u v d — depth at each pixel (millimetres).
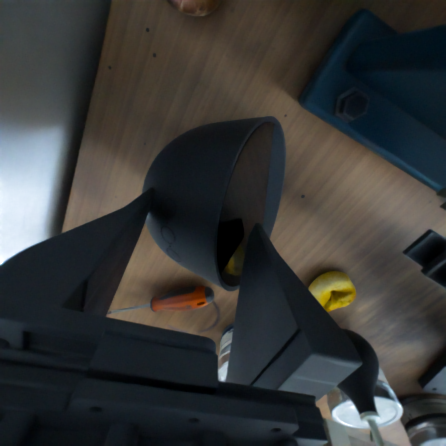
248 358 102
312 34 156
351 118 151
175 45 163
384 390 274
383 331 286
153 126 190
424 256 79
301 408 62
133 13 157
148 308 296
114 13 157
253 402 53
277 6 150
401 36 109
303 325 79
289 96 174
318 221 221
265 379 88
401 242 226
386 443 2063
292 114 179
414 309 266
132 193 220
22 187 192
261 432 54
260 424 52
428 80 98
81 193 224
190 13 135
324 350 73
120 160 206
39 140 185
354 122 161
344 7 148
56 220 272
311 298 94
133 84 177
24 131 167
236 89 174
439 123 137
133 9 156
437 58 87
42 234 257
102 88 180
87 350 57
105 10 185
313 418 61
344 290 236
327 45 158
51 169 217
